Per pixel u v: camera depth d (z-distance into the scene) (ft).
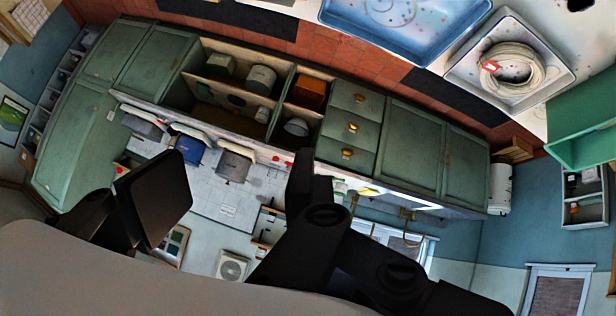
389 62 5.555
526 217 5.601
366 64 5.943
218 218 6.694
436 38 1.549
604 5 0.447
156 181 0.270
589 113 0.929
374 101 6.223
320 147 5.633
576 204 3.417
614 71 0.647
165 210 0.284
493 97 1.782
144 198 0.244
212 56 6.753
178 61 5.830
